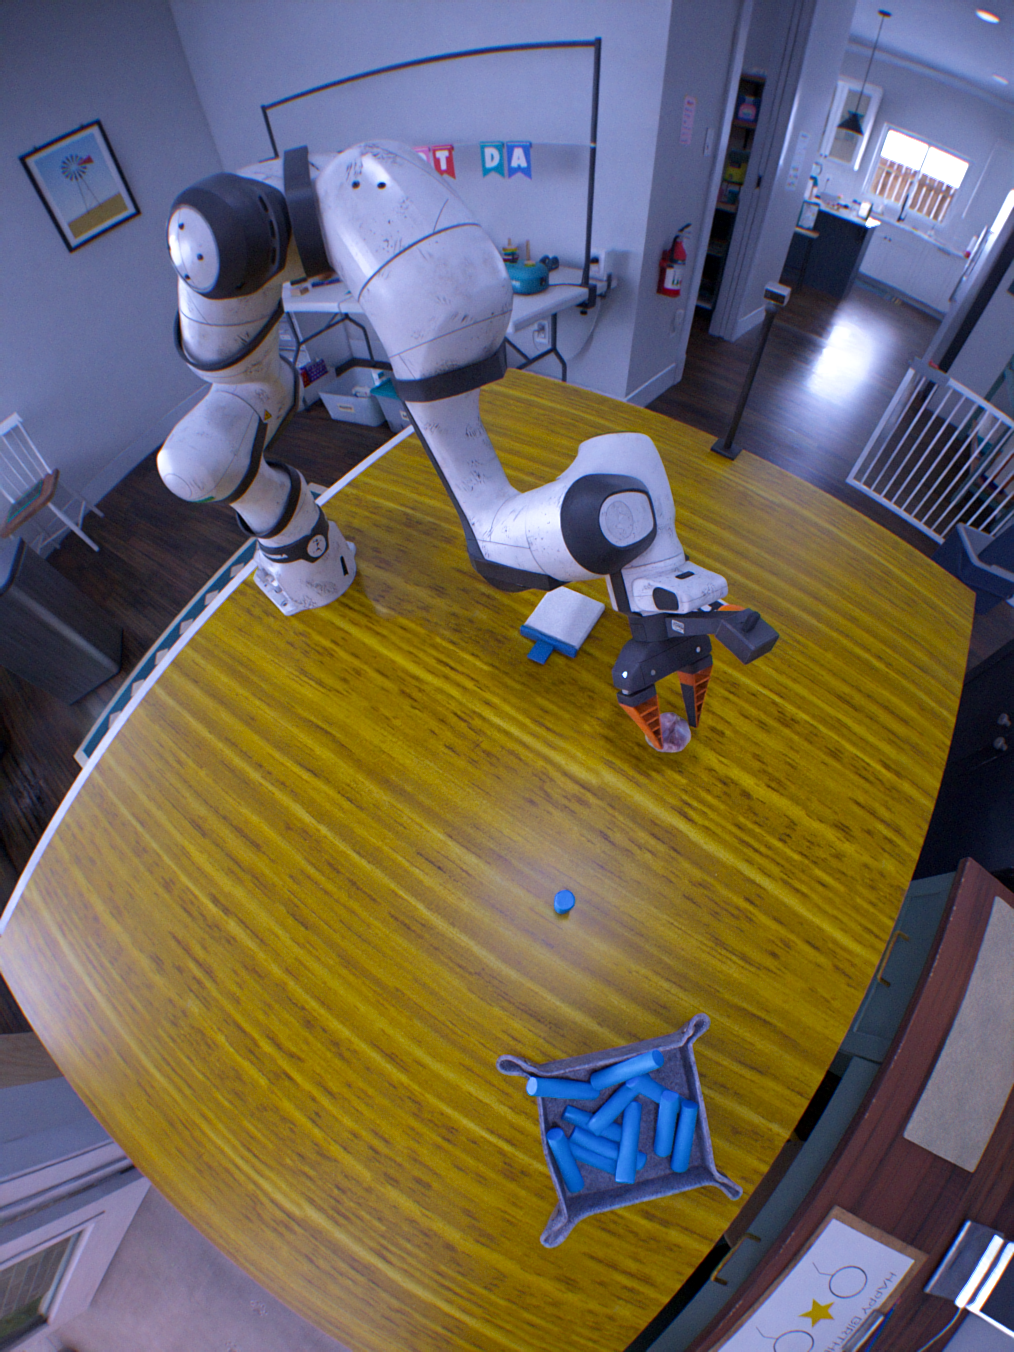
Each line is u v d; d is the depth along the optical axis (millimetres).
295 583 698
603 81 561
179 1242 1042
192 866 632
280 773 672
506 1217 507
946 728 694
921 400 2296
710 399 2109
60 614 1270
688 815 652
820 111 905
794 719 693
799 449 1998
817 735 686
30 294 860
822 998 581
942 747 683
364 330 1979
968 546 1468
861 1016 743
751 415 2076
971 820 889
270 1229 487
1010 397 1440
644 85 543
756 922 612
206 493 442
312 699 705
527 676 711
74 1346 797
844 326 2677
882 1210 508
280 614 754
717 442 870
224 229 152
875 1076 593
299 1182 512
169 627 1687
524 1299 469
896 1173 525
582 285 1255
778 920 612
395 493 833
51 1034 548
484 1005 586
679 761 674
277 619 751
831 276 2769
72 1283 753
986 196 1574
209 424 393
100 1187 866
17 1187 569
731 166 1452
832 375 2315
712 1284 569
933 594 779
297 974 593
